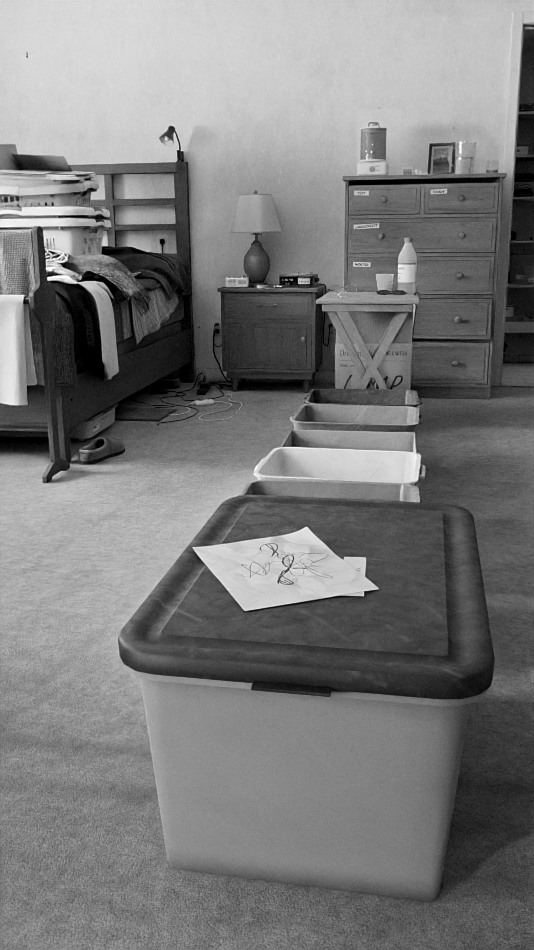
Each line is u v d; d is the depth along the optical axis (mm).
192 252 5371
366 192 4649
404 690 1045
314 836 1178
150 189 5312
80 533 2697
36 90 5269
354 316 3953
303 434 2835
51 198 4291
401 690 1045
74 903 1191
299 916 1164
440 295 4732
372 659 1087
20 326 3116
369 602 1247
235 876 1233
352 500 1730
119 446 3677
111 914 1171
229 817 1194
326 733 1115
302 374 5059
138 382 4440
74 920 1161
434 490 3118
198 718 1145
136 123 5221
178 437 3994
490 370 4793
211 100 5112
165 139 5032
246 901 1191
